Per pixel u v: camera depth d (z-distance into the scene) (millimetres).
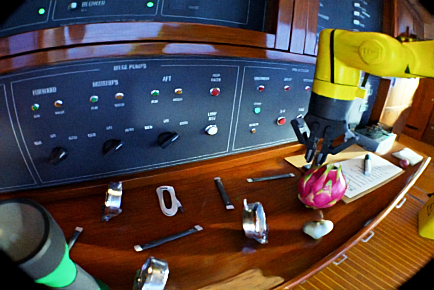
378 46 201
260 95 478
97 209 343
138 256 259
